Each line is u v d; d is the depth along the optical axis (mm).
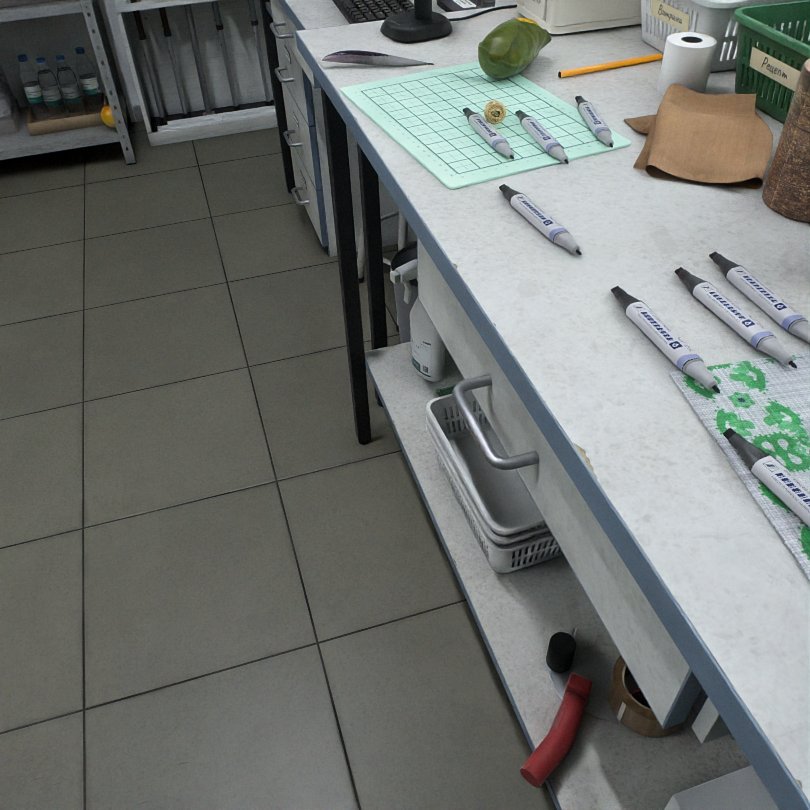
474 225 685
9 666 1301
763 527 430
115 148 2844
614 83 929
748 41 839
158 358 1912
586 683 948
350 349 1478
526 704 984
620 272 624
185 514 1539
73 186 2624
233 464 1638
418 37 1051
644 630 465
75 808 1128
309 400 1781
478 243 662
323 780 1151
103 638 1337
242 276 2176
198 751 1187
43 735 1211
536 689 998
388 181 779
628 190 727
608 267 629
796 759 336
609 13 1063
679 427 491
